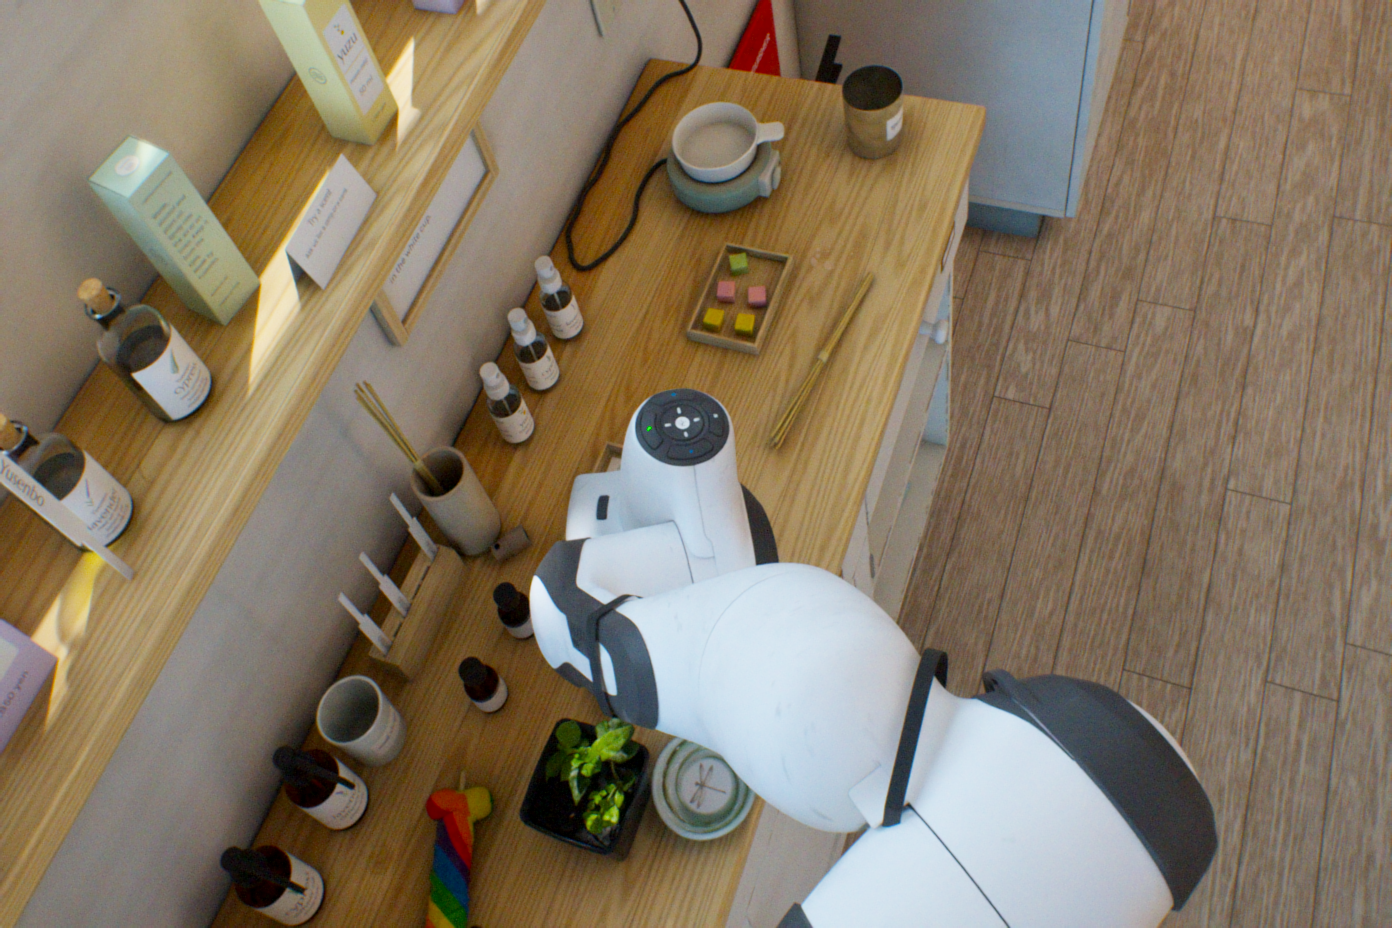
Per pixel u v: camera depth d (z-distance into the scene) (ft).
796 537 3.913
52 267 2.607
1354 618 6.193
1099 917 1.569
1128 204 7.753
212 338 2.741
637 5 4.995
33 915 2.949
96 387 2.725
